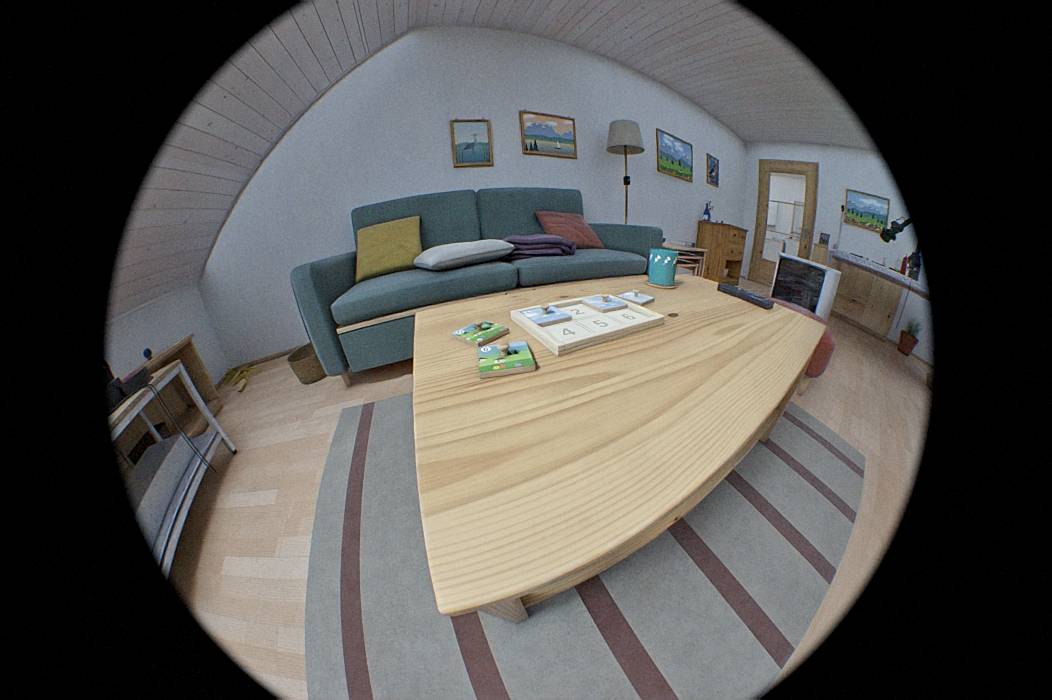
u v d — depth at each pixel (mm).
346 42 517
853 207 1004
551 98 1338
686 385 238
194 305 883
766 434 561
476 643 274
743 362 263
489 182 1561
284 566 332
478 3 600
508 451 188
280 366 1332
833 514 270
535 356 316
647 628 263
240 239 990
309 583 315
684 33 630
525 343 330
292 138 859
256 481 536
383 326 955
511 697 180
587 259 1177
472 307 516
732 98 1215
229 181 677
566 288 607
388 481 617
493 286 1055
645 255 1320
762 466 504
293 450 692
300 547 393
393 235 1230
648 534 339
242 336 1266
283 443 717
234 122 403
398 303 933
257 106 454
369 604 315
